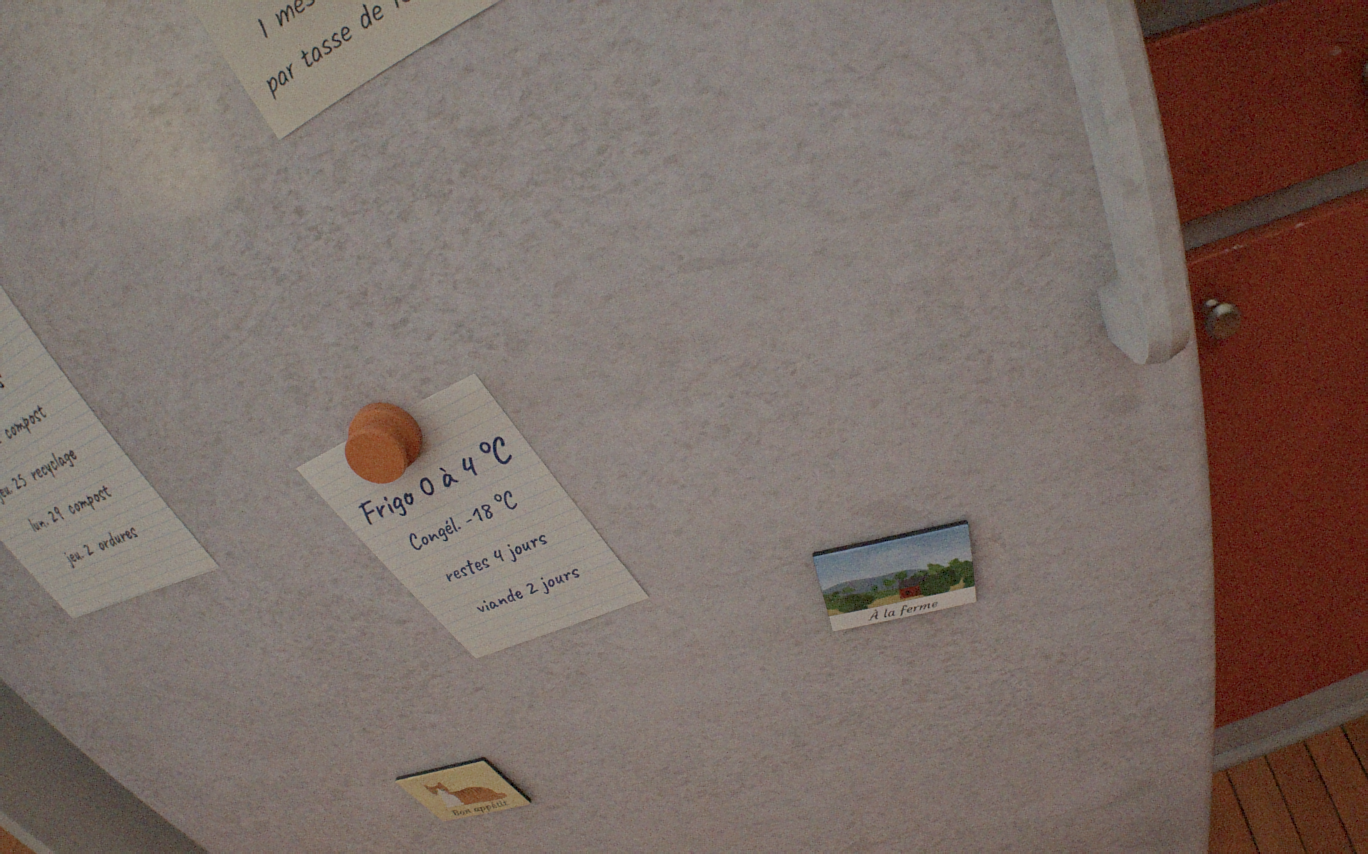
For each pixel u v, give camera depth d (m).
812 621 0.428
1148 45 0.454
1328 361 0.570
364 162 0.300
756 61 0.277
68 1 0.259
